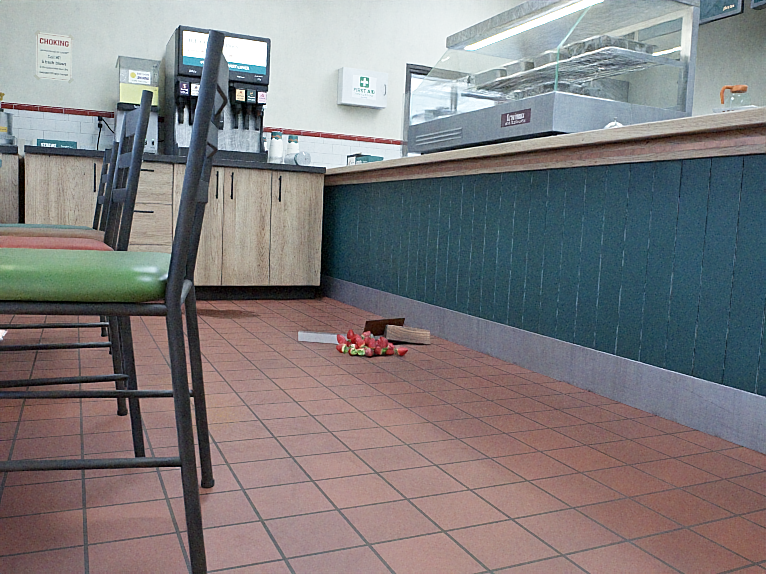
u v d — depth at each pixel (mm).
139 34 4590
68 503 1272
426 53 5511
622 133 2114
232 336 3099
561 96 2475
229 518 1247
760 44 4440
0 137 4023
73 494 1314
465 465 1580
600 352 2303
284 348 2876
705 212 1917
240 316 3712
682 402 1987
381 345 2800
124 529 1181
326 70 5174
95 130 4543
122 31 4543
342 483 1439
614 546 1201
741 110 1730
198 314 3714
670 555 1174
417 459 1606
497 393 2271
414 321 3563
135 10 4561
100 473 1426
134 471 1448
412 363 2691
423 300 3478
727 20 4669
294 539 1178
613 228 2250
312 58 5117
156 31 4633
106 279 926
